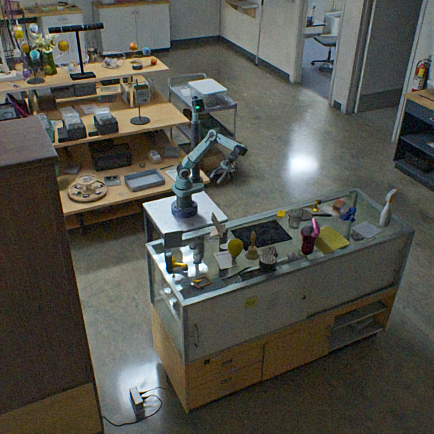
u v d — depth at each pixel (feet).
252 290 8.673
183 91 16.844
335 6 34.533
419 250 14.487
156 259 9.019
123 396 10.255
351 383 10.645
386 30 21.003
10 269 6.743
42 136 6.595
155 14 28.091
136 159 15.160
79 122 13.679
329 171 18.215
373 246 9.579
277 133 20.770
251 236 8.851
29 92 13.767
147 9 27.756
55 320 7.530
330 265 9.402
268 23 26.515
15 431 8.342
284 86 25.362
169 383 10.540
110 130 13.710
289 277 8.947
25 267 6.831
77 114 13.770
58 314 7.497
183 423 9.786
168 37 29.098
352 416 9.997
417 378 10.790
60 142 13.234
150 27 28.338
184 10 29.988
